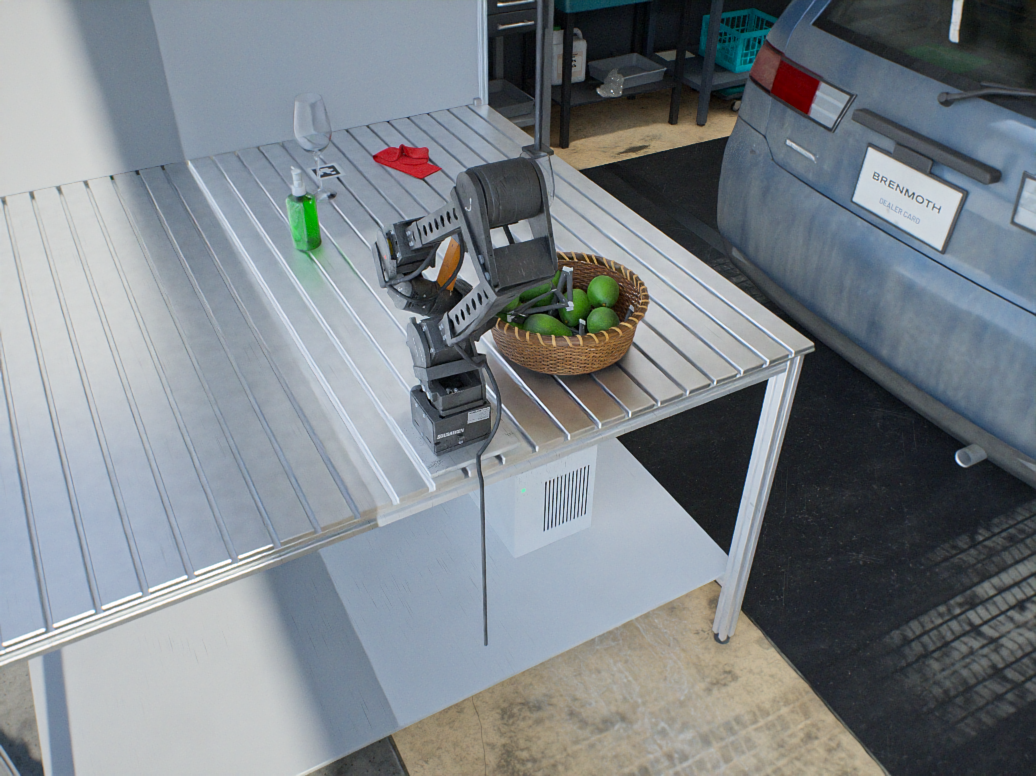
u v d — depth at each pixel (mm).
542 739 1972
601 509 2196
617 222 1977
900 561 2370
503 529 2079
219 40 2090
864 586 2304
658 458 2671
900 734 1985
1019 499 2551
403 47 2317
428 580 2022
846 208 2540
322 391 1509
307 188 2093
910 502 2539
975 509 2519
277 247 1880
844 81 2462
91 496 1314
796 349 1613
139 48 2018
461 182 987
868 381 2969
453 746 1958
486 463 1376
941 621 2222
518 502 1964
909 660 2133
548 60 4021
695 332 1654
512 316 1555
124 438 1413
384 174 2154
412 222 1321
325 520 1281
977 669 2116
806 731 1992
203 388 1513
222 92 2158
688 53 4894
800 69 2591
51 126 2017
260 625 1923
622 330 1480
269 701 1783
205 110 2162
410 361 1576
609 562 2067
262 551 1243
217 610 1953
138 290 1747
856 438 2748
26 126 1993
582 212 2012
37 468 1359
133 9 1969
